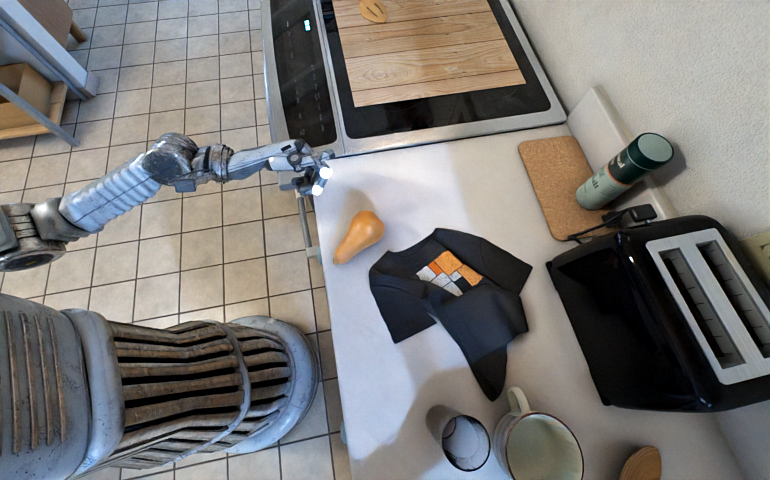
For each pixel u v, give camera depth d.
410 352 0.576
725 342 0.412
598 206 0.661
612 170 0.582
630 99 0.624
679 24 0.518
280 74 0.816
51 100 1.747
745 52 0.444
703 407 0.391
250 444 1.098
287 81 0.805
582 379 0.565
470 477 0.509
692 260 0.440
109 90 1.961
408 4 0.901
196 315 1.481
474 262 0.638
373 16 0.865
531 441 0.523
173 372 0.590
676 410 0.429
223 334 0.807
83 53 2.069
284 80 0.807
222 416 0.692
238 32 2.165
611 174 0.586
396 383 0.557
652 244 0.448
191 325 0.742
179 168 0.499
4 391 0.322
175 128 1.865
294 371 1.164
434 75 0.805
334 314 0.598
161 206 1.681
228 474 1.262
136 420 0.467
